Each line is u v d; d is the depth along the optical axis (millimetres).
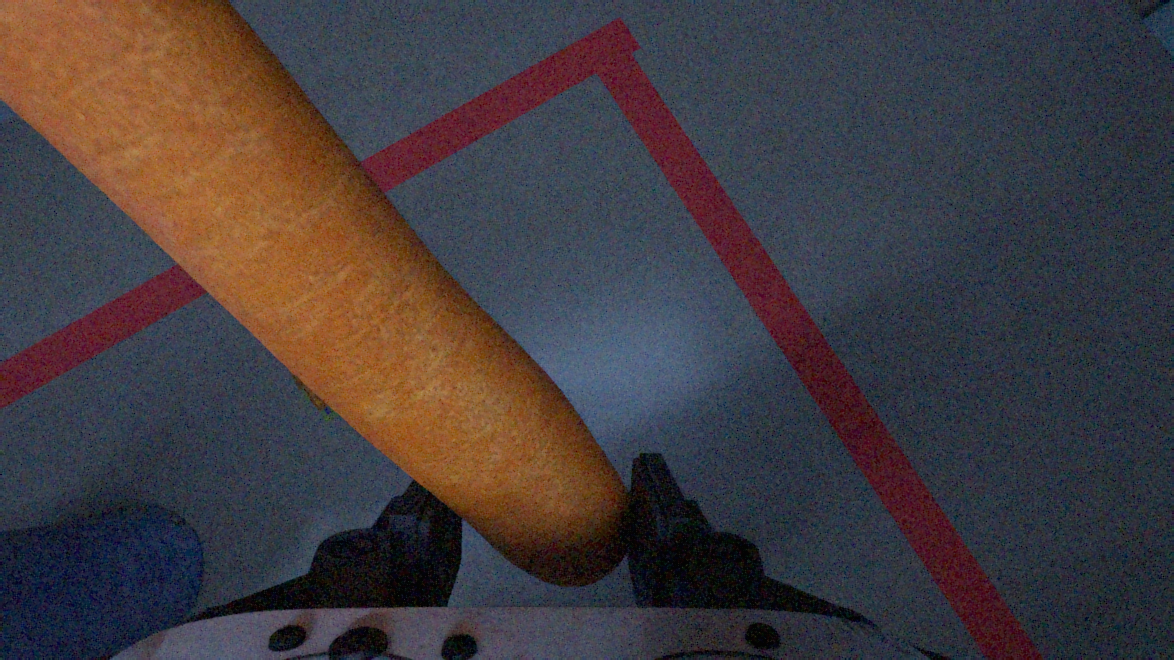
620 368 449
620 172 475
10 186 483
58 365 458
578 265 463
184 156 59
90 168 59
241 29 62
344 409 86
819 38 492
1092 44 486
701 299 457
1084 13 491
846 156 474
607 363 450
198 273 68
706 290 458
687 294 458
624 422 443
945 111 479
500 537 117
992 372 444
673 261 462
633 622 67
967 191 467
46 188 482
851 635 67
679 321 454
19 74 51
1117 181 466
